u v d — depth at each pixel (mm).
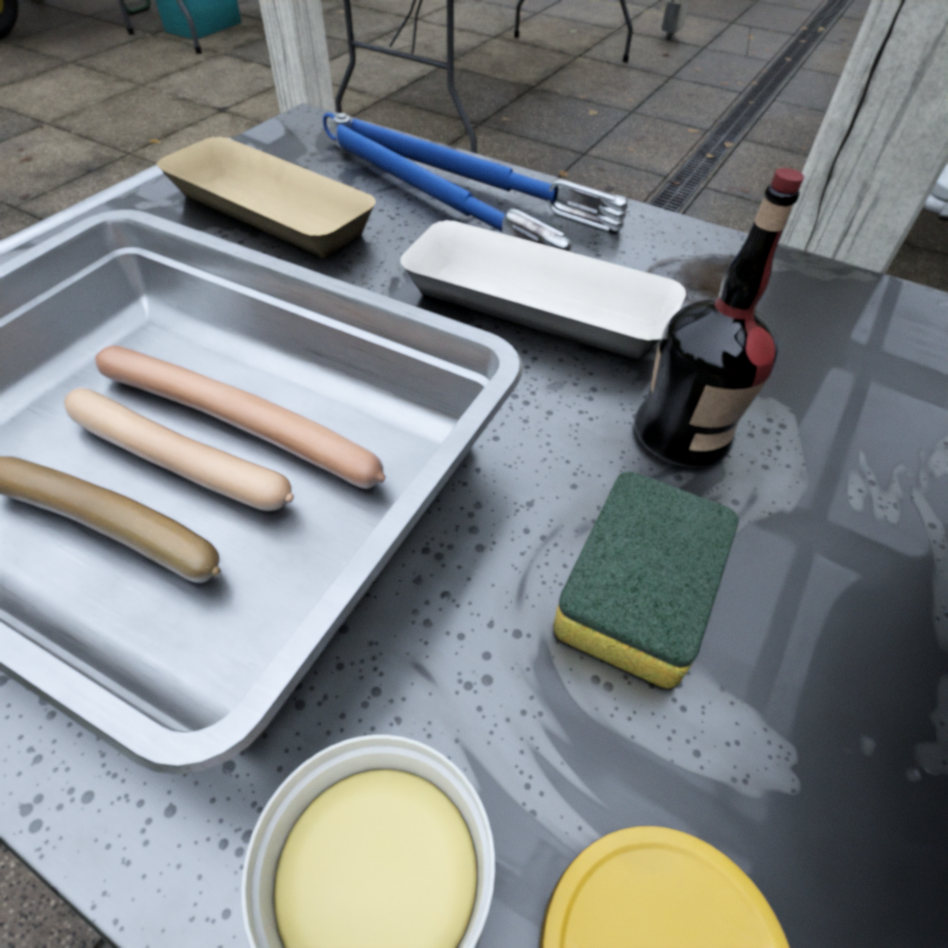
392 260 536
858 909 255
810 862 265
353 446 372
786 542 365
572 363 459
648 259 545
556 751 290
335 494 379
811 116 2958
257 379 440
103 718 231
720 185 2522
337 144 660
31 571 342
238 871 259
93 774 280
